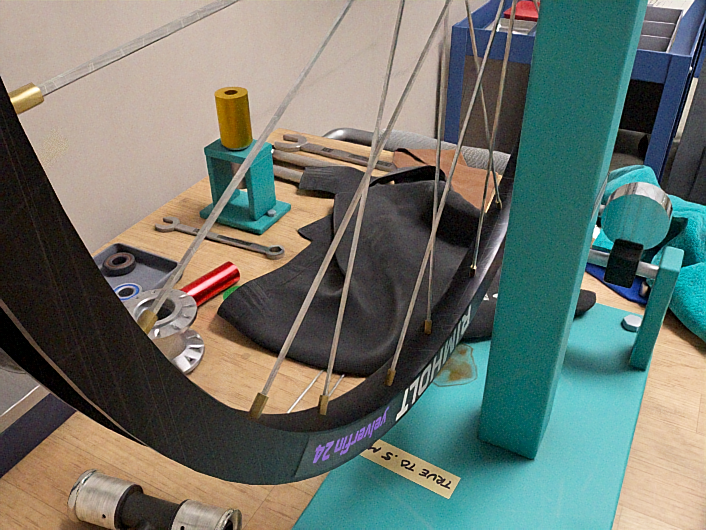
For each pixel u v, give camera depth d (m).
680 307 0.543
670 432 0.463
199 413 0.170
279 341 0.532
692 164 2.262
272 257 0.641
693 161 2.255
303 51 0.981
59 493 0.429
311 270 0.621
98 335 0.129
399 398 0.333
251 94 0.894
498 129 2.140
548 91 0.299
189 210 0.722
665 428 0.466
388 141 0.881
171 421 0.159
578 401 0.472
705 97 2.134
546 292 0.356
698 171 2.211
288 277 0.611
